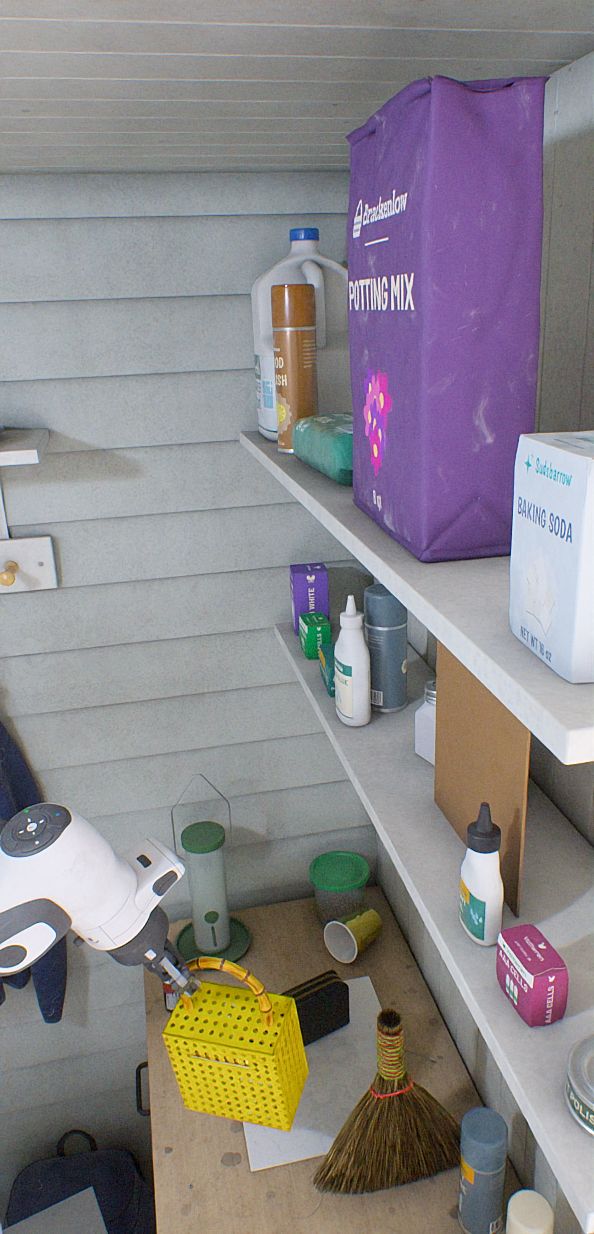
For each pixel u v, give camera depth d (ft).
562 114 2.606
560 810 3.132
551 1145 1.882
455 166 1.851
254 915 5.697
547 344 2.850
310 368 3.745
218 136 3.407
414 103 1.927
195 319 4.546
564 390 2.774
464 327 1.965
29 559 4.698
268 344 4.065
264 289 4.045
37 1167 5.765
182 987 3.233
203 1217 3.816
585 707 1.387
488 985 2.325
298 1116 4.261
